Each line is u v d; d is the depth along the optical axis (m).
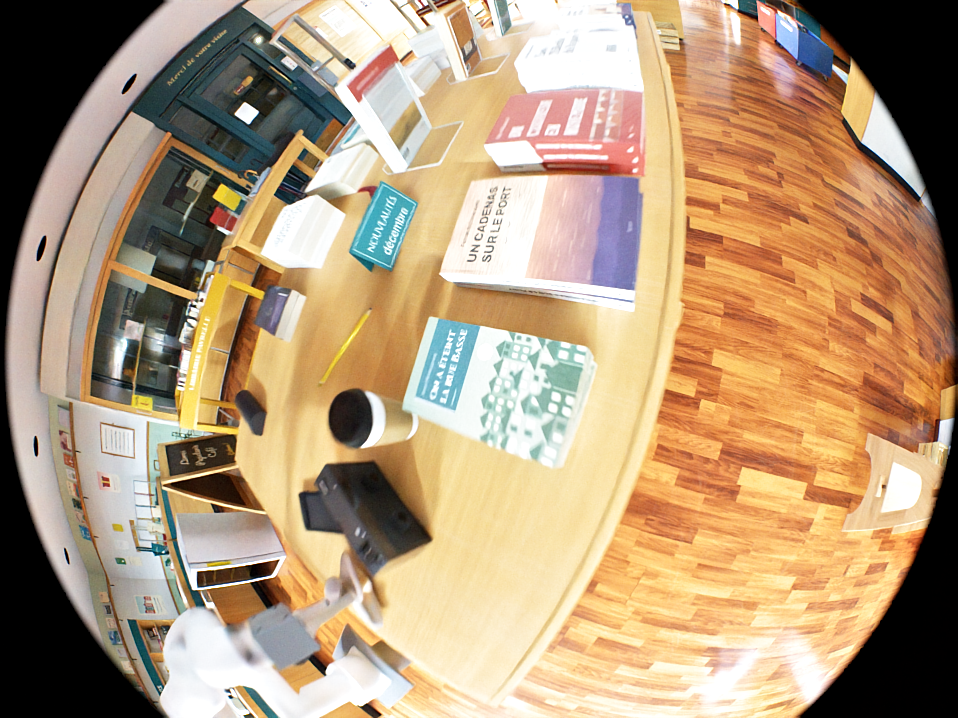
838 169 0.479
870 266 0.422
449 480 0.335
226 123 1.622
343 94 0.306
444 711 0.854
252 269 2.651
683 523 0.772
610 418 0.274
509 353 0.278
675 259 0.272
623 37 0.246
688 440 0.839
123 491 1.456
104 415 1.320
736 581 0.588
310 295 0.565
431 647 0.285
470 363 0.294
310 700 0.219
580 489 0.271
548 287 0.304
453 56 0.472
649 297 0.279
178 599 1.602
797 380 0.660
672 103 0.297
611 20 0.326
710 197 0.929
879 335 0.394
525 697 0.755
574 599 0.239
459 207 0.425
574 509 0.268
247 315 2.710
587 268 0.272
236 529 1.443
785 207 0.730
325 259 0.571
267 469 0.529
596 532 0.263
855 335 0.500
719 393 0.818
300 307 0.566
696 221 0.952
